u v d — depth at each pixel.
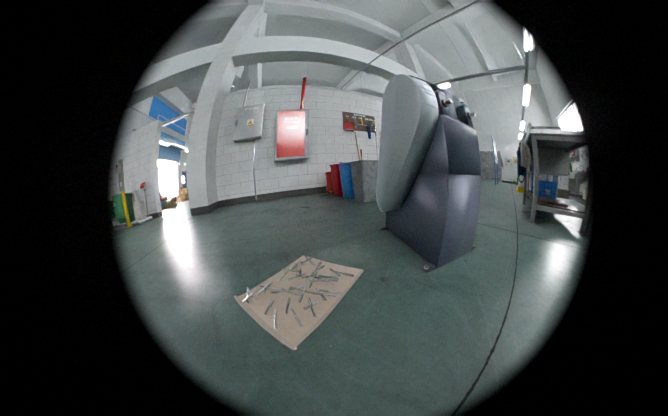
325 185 3.168
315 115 2.840
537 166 0.424
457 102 0.506
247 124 2.051
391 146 0.677
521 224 0.579
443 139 0.438
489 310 0.187
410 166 0.602
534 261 0.211
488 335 0.111
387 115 0.658
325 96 2.854
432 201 0.557
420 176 0.626
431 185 0.555
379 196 0.902
